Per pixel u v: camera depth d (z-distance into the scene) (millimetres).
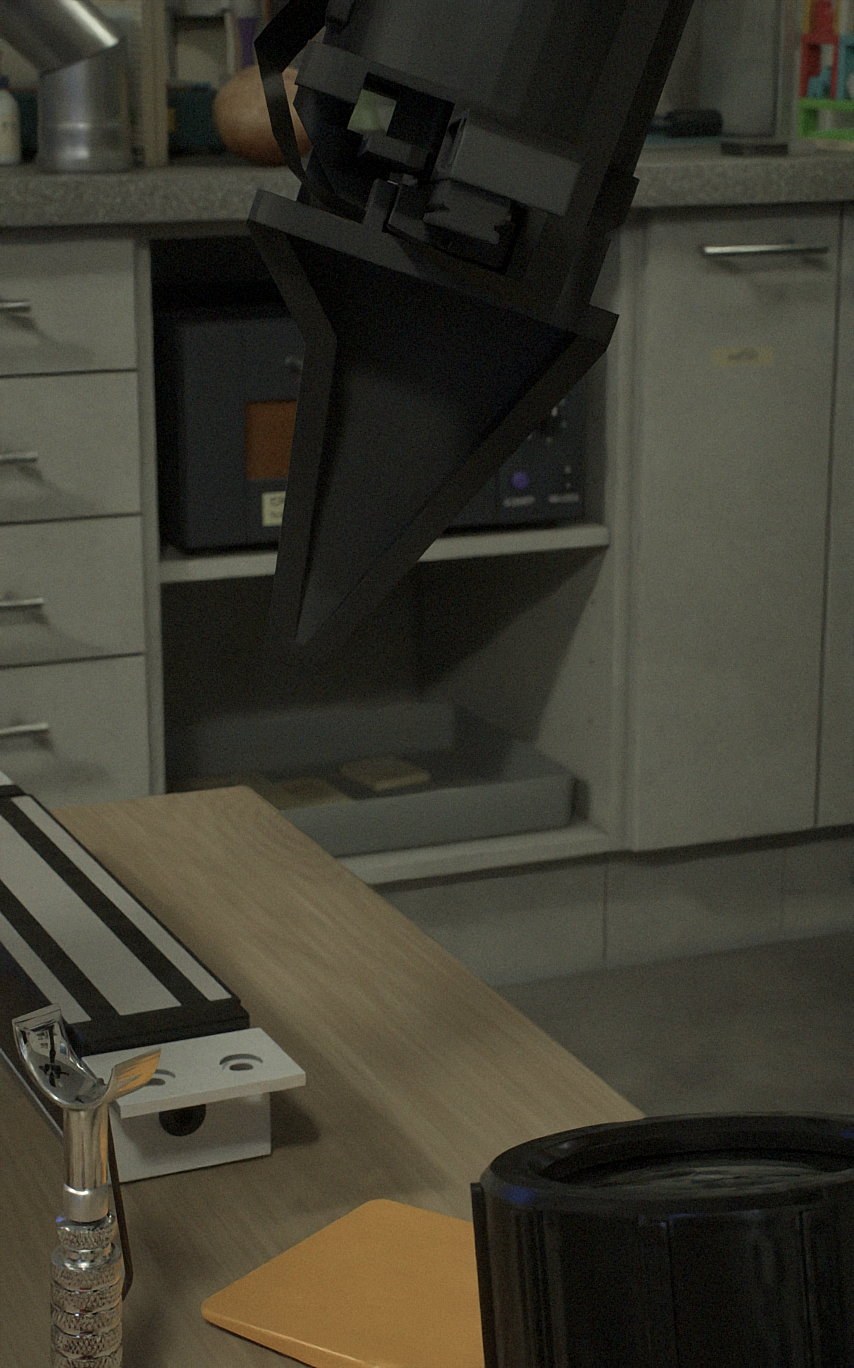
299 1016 698
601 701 2691
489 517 2570
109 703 2425
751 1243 291
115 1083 450
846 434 2677
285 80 2401
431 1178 602
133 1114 566
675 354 2575
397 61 413
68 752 2420
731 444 2625
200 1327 534
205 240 2914
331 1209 586
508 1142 621
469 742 2961
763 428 2636
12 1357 522
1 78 2410
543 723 2831
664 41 423
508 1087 652
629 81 395
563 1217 298
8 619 2366
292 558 441
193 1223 579
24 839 738
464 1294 533
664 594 2636
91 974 634
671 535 2623
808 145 2608
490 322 432
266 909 781
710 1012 2675
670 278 2552
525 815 2697
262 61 451
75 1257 468
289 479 435
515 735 2904
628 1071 2525
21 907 682
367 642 3114
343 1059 669
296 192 2336
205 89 2606
